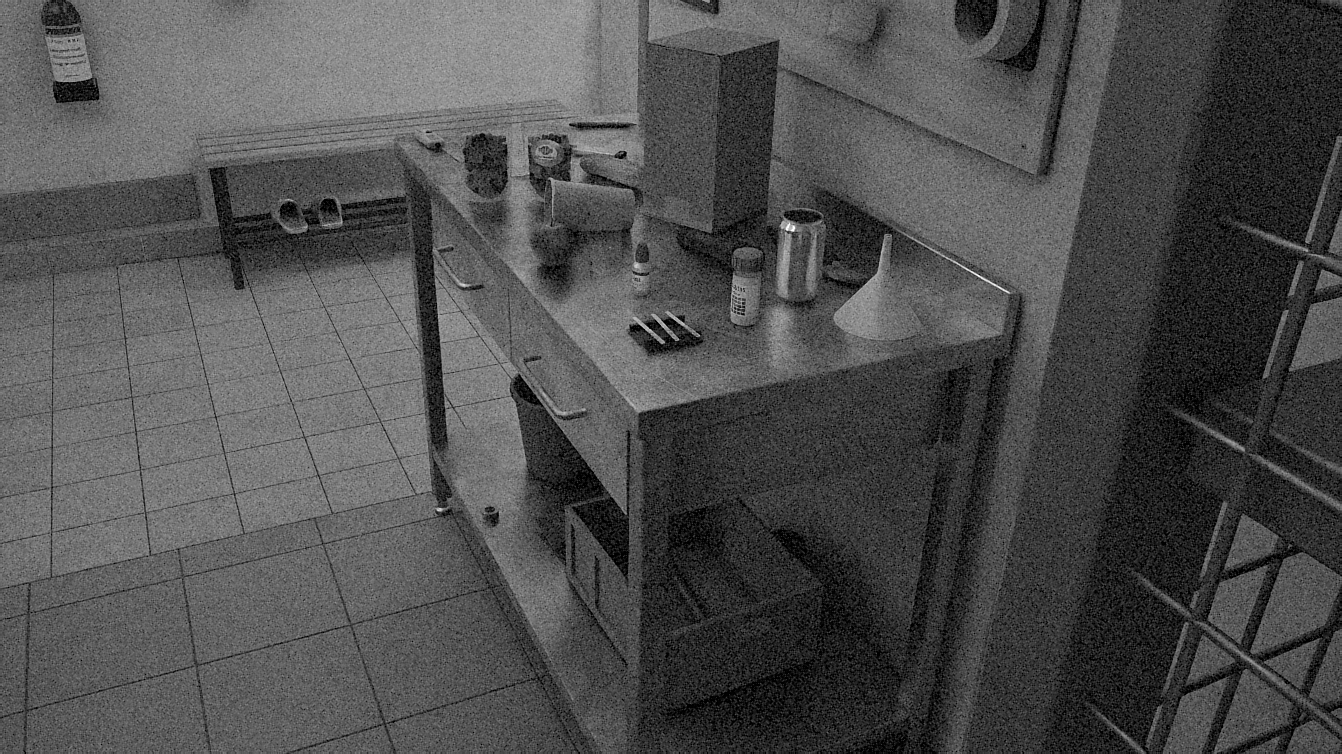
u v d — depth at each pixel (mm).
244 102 3842
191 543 2519
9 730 2016
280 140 3721
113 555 2472
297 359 3313
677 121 1762
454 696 2125
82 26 3529
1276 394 251
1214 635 278
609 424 1428
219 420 2994
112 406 3043
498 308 1805
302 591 2383
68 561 2449
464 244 1927
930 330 1512
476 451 2519
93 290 3707
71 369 3222
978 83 1470
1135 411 275
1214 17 231
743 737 1789
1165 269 257
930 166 1626
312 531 2571
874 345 1468
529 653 2235
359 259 3998
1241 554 1256
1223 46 233
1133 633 322
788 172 1931
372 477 2774
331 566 2465
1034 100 1385
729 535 2119
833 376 1407
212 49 3724
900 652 1946
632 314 1532
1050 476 302
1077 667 317
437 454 2506
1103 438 282
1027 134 1406
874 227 1731
